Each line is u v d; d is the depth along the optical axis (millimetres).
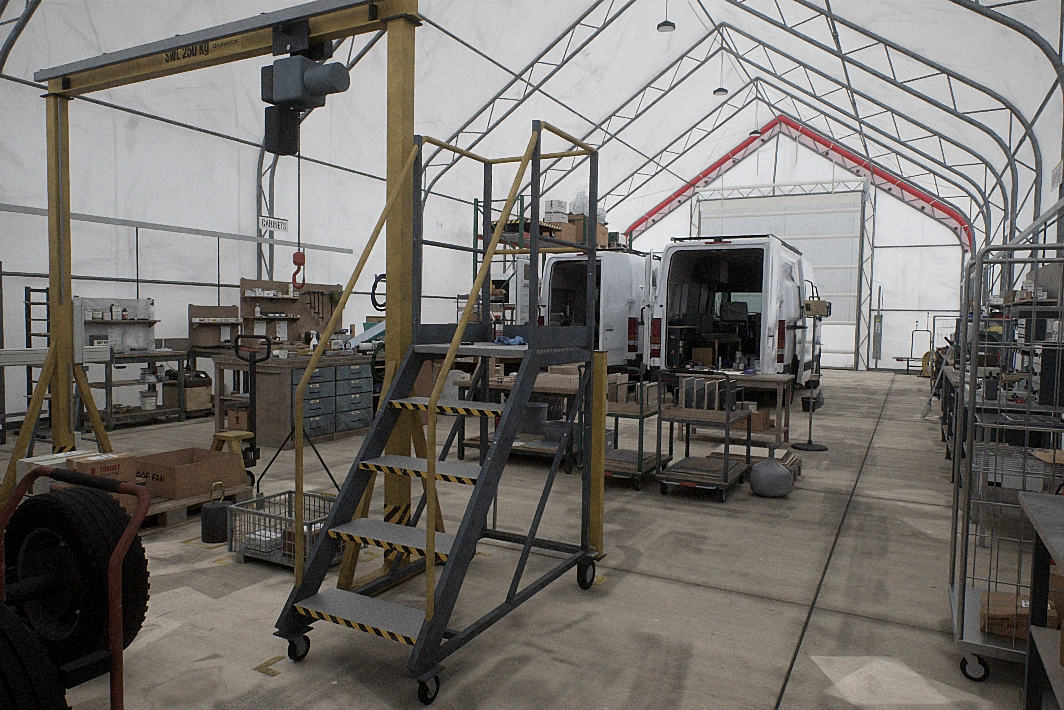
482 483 2830
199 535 4457
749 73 17934
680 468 5775
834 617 3400
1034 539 2111
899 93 12390
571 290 15148
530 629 3208
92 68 4566
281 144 3931
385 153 13090
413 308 3461
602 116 16096
